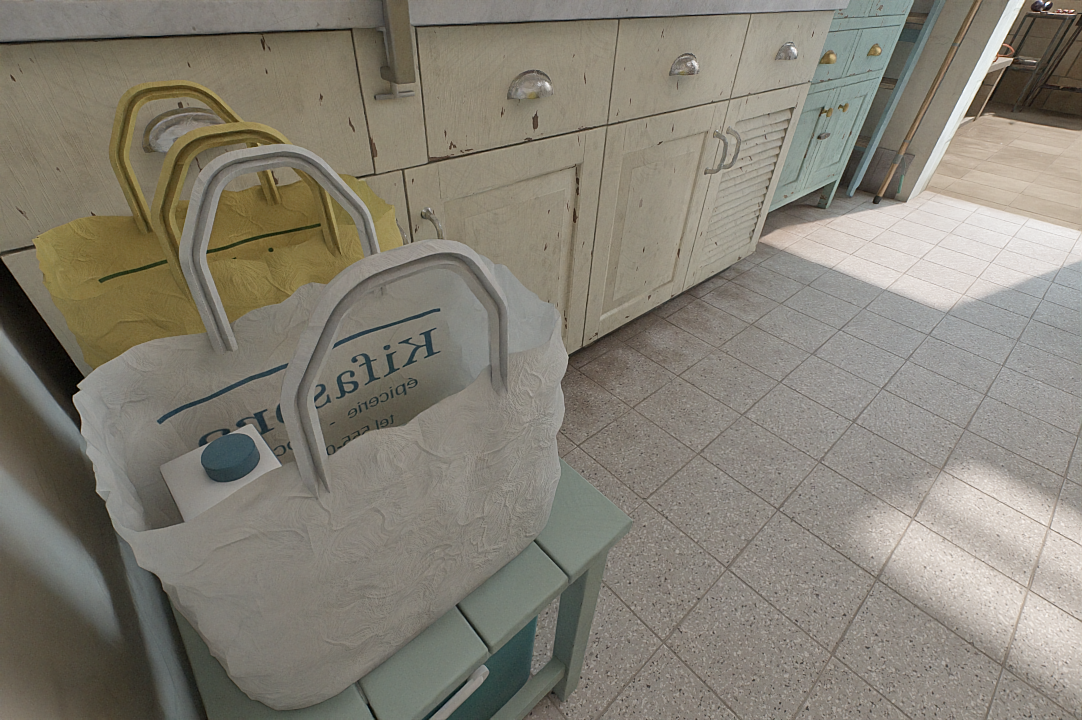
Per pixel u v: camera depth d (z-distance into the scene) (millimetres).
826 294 1839
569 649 674
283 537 260
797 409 1348
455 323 481
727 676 832
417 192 798
